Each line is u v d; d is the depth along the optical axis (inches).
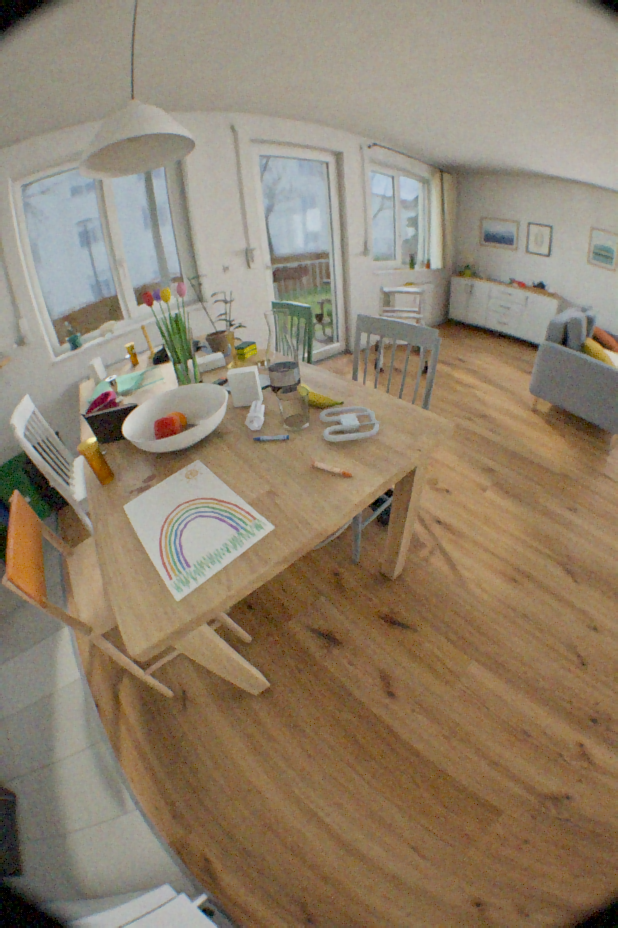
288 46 22.12
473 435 75.66
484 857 11.00
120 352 68.31
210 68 25.43
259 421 29.58
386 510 54.22
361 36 19.10
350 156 78.27
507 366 113.19
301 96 44.31
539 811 13.97
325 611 43.11
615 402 58.88
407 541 40.91
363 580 46.92
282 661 37.10
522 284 118.33
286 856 14.78
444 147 78.48
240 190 65.62
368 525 55.81
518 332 132.30
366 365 49.66
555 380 71.61
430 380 41.31
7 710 22.02
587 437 71.59
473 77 27.05
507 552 47.47
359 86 39.34
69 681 30.53
